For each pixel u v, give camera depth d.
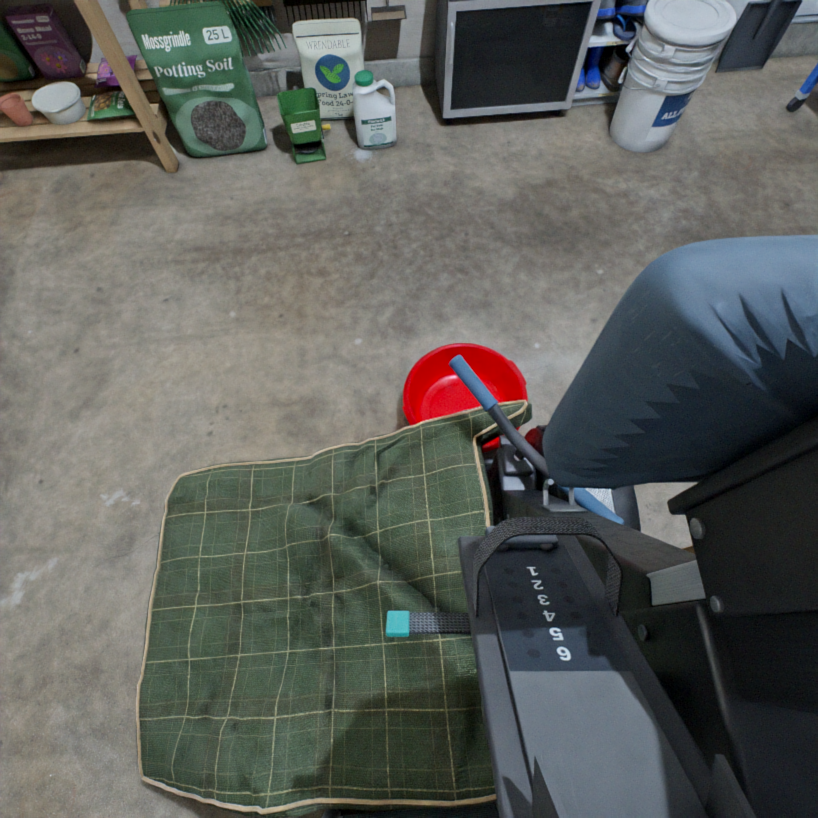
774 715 0.311
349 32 2.054
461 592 1.046
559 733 0.303
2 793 1.255
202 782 1.060
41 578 1.482
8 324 1.893
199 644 1.248
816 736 0.305
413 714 1.006
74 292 1.953
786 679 0.276
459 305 1.878
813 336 0.195
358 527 1.249
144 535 1.530
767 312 0.191
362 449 1.369
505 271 1.944
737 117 2.304
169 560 1.373
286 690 1.120
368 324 1.851
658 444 0.286
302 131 2.113
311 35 2.058
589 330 1.815
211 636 1.262
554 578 0.448
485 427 1.228
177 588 1.317
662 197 2.095
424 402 1.702
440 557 1.080
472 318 1.851
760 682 0.297
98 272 1.994
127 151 2.308
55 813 1.235
